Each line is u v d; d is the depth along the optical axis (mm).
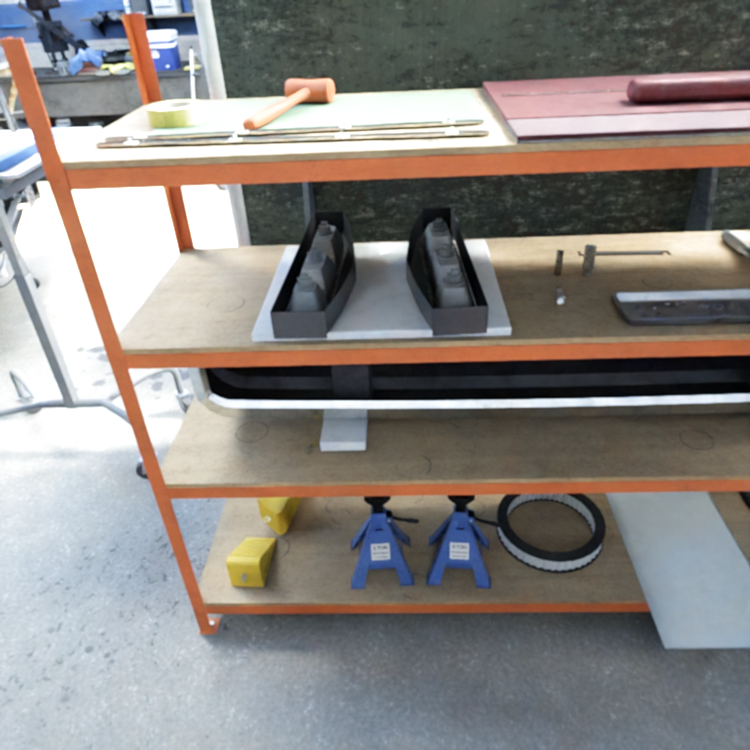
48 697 1771
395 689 1747
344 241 1727
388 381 1807
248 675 1800
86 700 1759
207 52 1576
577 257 1658
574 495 2068
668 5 1871
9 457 2667
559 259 1544
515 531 2023
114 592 2062
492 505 2123
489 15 1897
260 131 1256
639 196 2191
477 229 2272
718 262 1594
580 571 1882
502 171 1126
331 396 1794
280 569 1937
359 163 1125
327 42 1948
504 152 1108
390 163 1123
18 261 2240
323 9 1899
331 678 1782
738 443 1614
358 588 1863
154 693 1767
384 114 1360
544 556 1865
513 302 1461
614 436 1658
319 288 1373
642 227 2253
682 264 1594
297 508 2151
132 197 5672
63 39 6679
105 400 2576
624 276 1550
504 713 1678
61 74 6622
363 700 1725
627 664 1778
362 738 1640
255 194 2221
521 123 1171
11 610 2020
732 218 2227
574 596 1810
